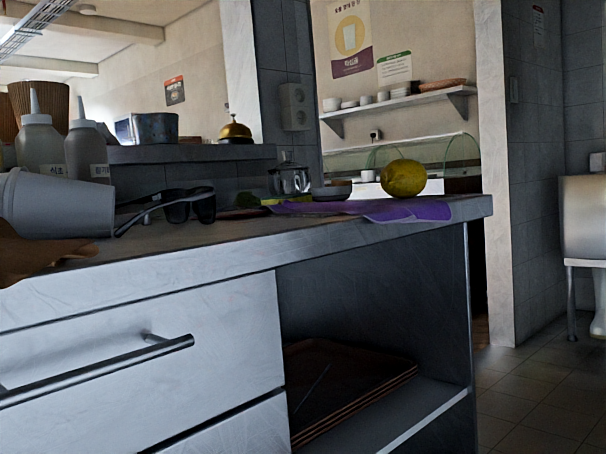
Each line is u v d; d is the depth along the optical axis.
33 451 0.390
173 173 1.115
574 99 2.827
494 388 2.002
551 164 2.741
